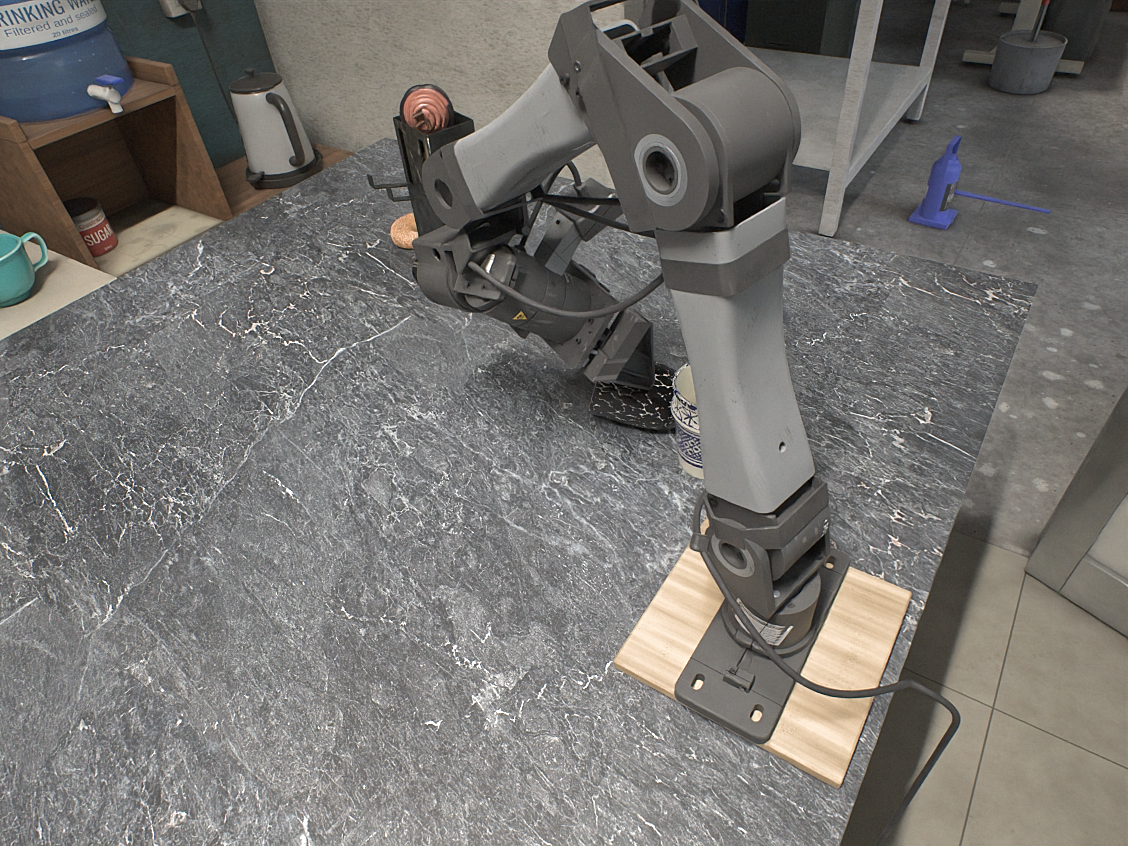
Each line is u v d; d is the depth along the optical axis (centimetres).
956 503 69.5
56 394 90.0
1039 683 138.6
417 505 73.3
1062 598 151.3
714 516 50.8
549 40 145.6
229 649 62.7
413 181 96.2
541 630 62.2
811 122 278.1
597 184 63.1
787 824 50.2
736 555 52.4
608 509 71.5
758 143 37.6
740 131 36.7
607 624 62.3
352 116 188.6
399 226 110.7
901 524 68.1
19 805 54.2
